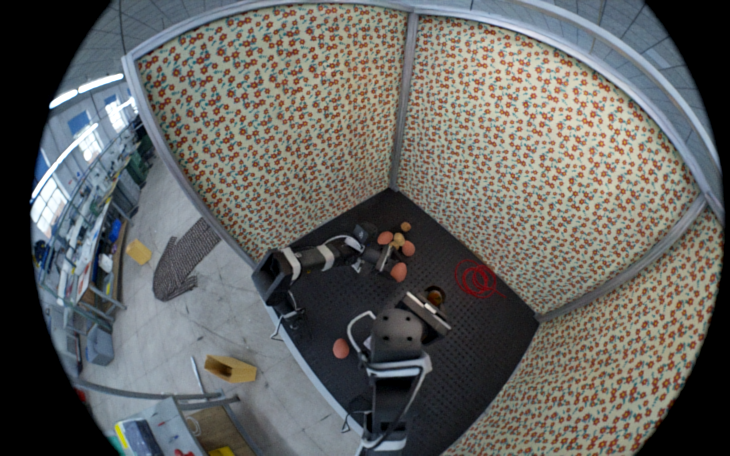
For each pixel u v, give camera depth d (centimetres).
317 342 66.4
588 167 34.7
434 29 47.7
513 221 69.0
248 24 24.6
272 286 38.8
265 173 61.2
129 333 77.2
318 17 34.0
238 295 143.9
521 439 21.9
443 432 43.9
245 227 69.3
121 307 84.6
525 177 56.0
